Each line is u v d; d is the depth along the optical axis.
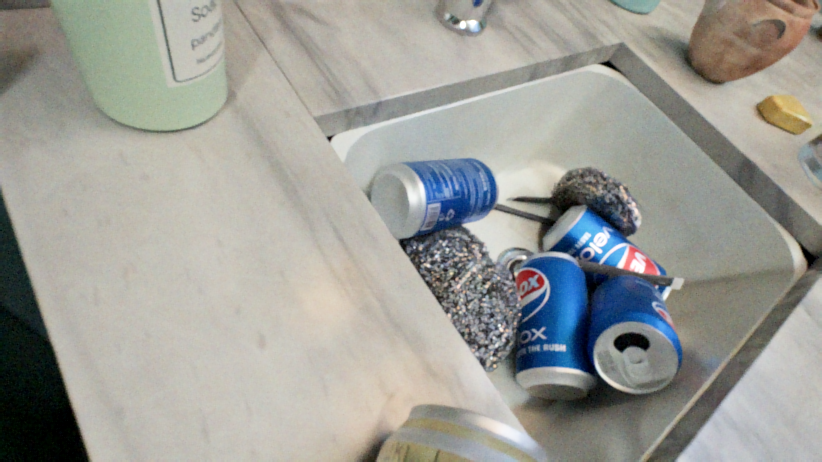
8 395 0.395
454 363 0.219
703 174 0.444
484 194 0.392
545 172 0.543
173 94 0.220
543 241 0.458
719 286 0.437
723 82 0.476
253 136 0.257
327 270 0.226
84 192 0.211
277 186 0.244
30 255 0.189
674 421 0.266
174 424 0.172
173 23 0.191
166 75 0.209
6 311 0.477
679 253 0.481
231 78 0.277
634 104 0.474
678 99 0.441
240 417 0.179
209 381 0.183
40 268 0.188
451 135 0.397
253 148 0.253
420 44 0.355
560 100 0.479
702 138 0.437
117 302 0.189
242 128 0.258
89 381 0.171
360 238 0.241
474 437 0.142
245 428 0.178
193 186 0.229
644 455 0.249
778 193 0.402
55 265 0.190
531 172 0.535
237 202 0.231
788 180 0.409
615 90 0.478
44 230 0.196
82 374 0.172
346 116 0.299
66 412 0.522
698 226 0.460
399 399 0.202
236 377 0.187
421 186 0.336
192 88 0.224
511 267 0.448
